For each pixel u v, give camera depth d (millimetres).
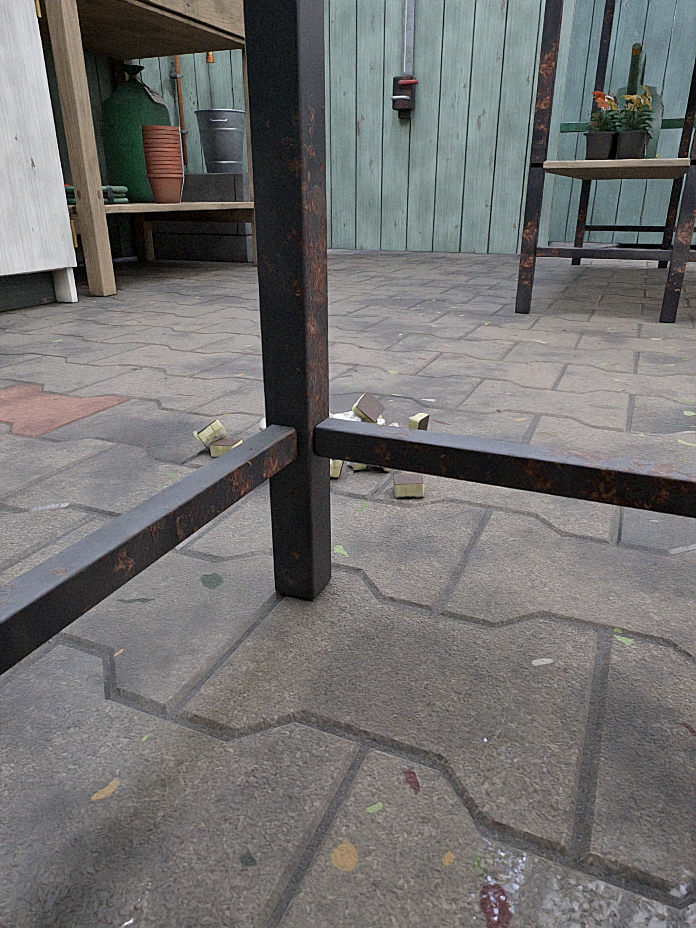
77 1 1609
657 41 2829
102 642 387
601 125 1431
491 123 2474
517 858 260
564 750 311
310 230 339
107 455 665
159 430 736
